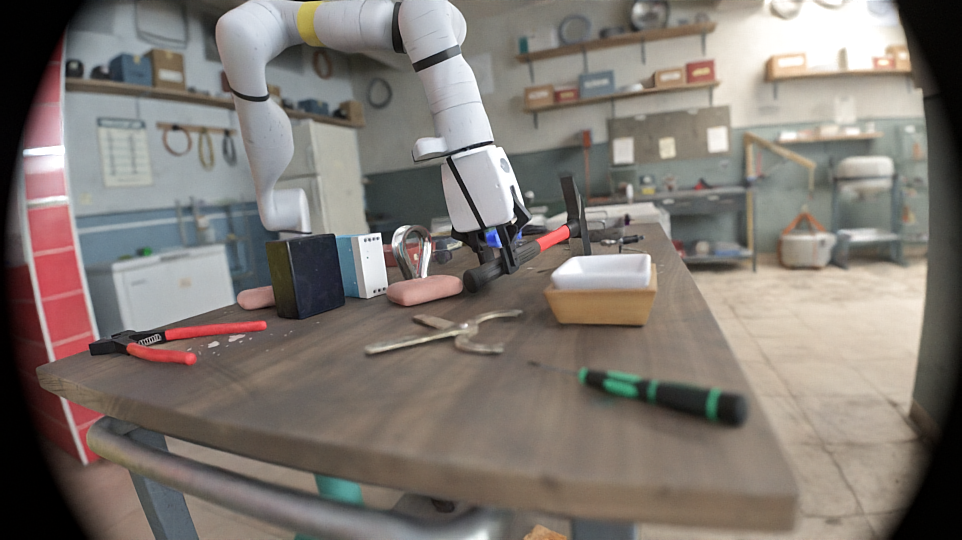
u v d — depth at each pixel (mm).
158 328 542
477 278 550
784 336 2449
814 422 1541
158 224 3423
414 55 525
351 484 1042
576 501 186
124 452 302
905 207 3539
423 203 6008
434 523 214
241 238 3970
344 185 4179
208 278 3208
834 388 1761
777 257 4627
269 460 253
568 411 239
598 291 363
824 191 4334
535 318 427
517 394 267
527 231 1306
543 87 4912
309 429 245
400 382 303
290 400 288
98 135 2913
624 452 195
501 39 5226
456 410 254
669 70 4426
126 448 304
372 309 538
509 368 309
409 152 5937
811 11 4027
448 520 216
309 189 3881
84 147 2815
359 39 554
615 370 287
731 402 199
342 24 546
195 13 3694
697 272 4459
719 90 4521
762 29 4244
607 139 5016
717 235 4811
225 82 3960
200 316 596
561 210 4741
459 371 312
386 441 226
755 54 4321
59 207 1624
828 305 2883
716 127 4591
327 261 548
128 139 3155
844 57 3854
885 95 3919
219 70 3996
